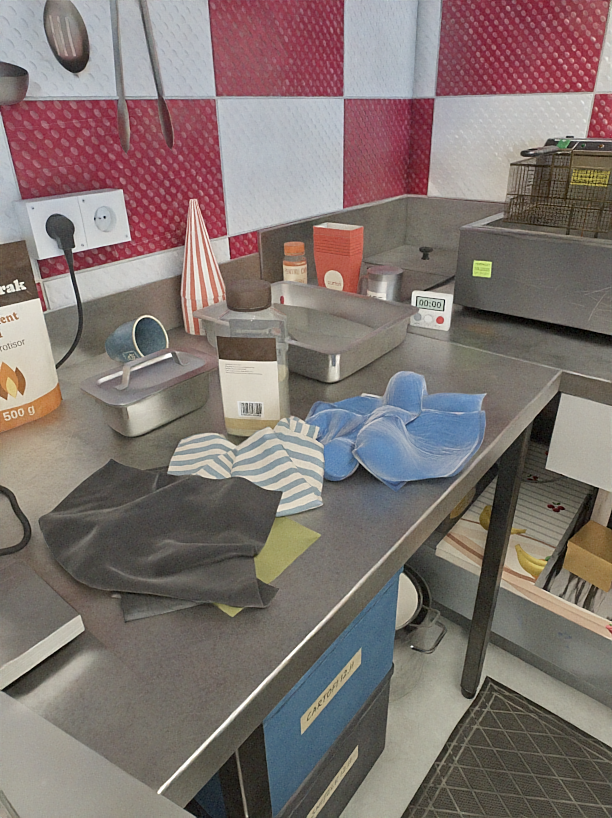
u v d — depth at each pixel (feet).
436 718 3.973
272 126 3.731
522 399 2.597
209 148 3.385
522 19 4.159
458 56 4.548
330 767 3.014
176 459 2.135
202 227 3.230
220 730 1.239
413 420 2.316
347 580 1.624
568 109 4.196
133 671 1.371
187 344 3.301
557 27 4.039
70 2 2.422
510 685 4.186
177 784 1.157
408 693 4.150
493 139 4.625
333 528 1.827
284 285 3.675
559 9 3.988
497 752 3.736
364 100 4.406
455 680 4.236
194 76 3.160
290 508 1.869
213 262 3.318
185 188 3.335
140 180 3.088
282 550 1.740
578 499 4.574
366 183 4.748
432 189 5.134
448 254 5.056
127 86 2.871
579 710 3.995
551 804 3.442
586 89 4.073
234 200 3.661
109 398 2.216
